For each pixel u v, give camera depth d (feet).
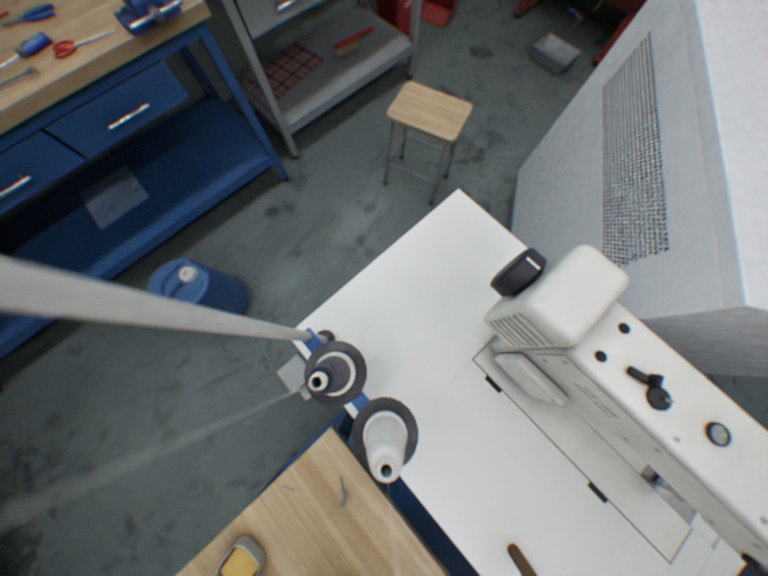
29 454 3.698
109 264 3.748
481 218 1.909
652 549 1.346
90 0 2.397
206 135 4.393
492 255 1.826
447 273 1.792
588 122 2.704
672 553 1.339
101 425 3.801
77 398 3.909
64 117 2.353
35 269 0.259
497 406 1.554
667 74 1.847
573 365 0.984
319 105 4.548
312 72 4.778
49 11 2.305
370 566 1.499
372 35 5.045
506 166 5.001
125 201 4.042
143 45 2.316
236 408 3.850
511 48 5.920
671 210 1.597
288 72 4.776
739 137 1.402
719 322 1.387
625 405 0.917
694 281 1.379
